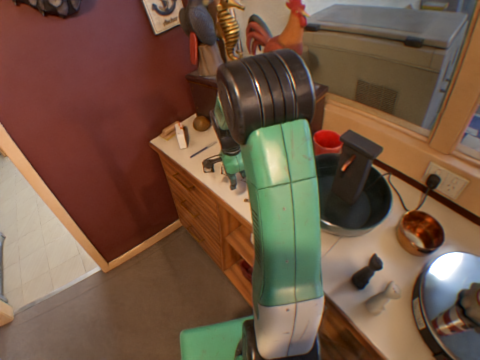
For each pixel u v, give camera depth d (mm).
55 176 1202
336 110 581
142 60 1018
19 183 3414
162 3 874
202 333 438
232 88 208
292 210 208
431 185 297
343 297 363
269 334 228
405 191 384
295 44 487
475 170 195
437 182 283
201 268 1381
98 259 1598
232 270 1181
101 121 1122
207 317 1150
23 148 1079
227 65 218
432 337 169
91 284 1682
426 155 310
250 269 1125
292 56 179
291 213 208
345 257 414
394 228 361
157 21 914
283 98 187
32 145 1085
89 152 1189
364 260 377
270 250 225
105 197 1361
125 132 1188
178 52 1038
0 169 4207
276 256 221
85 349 1329
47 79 953
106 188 1331
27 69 908
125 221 1506
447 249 236
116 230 1524
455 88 196
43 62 911
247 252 897
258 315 246
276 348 231
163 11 894
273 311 221
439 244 246
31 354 1441
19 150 1063
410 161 364
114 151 1226
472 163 204
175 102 1177
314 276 202
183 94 1165
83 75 986
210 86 915
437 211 291
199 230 1273
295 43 485
